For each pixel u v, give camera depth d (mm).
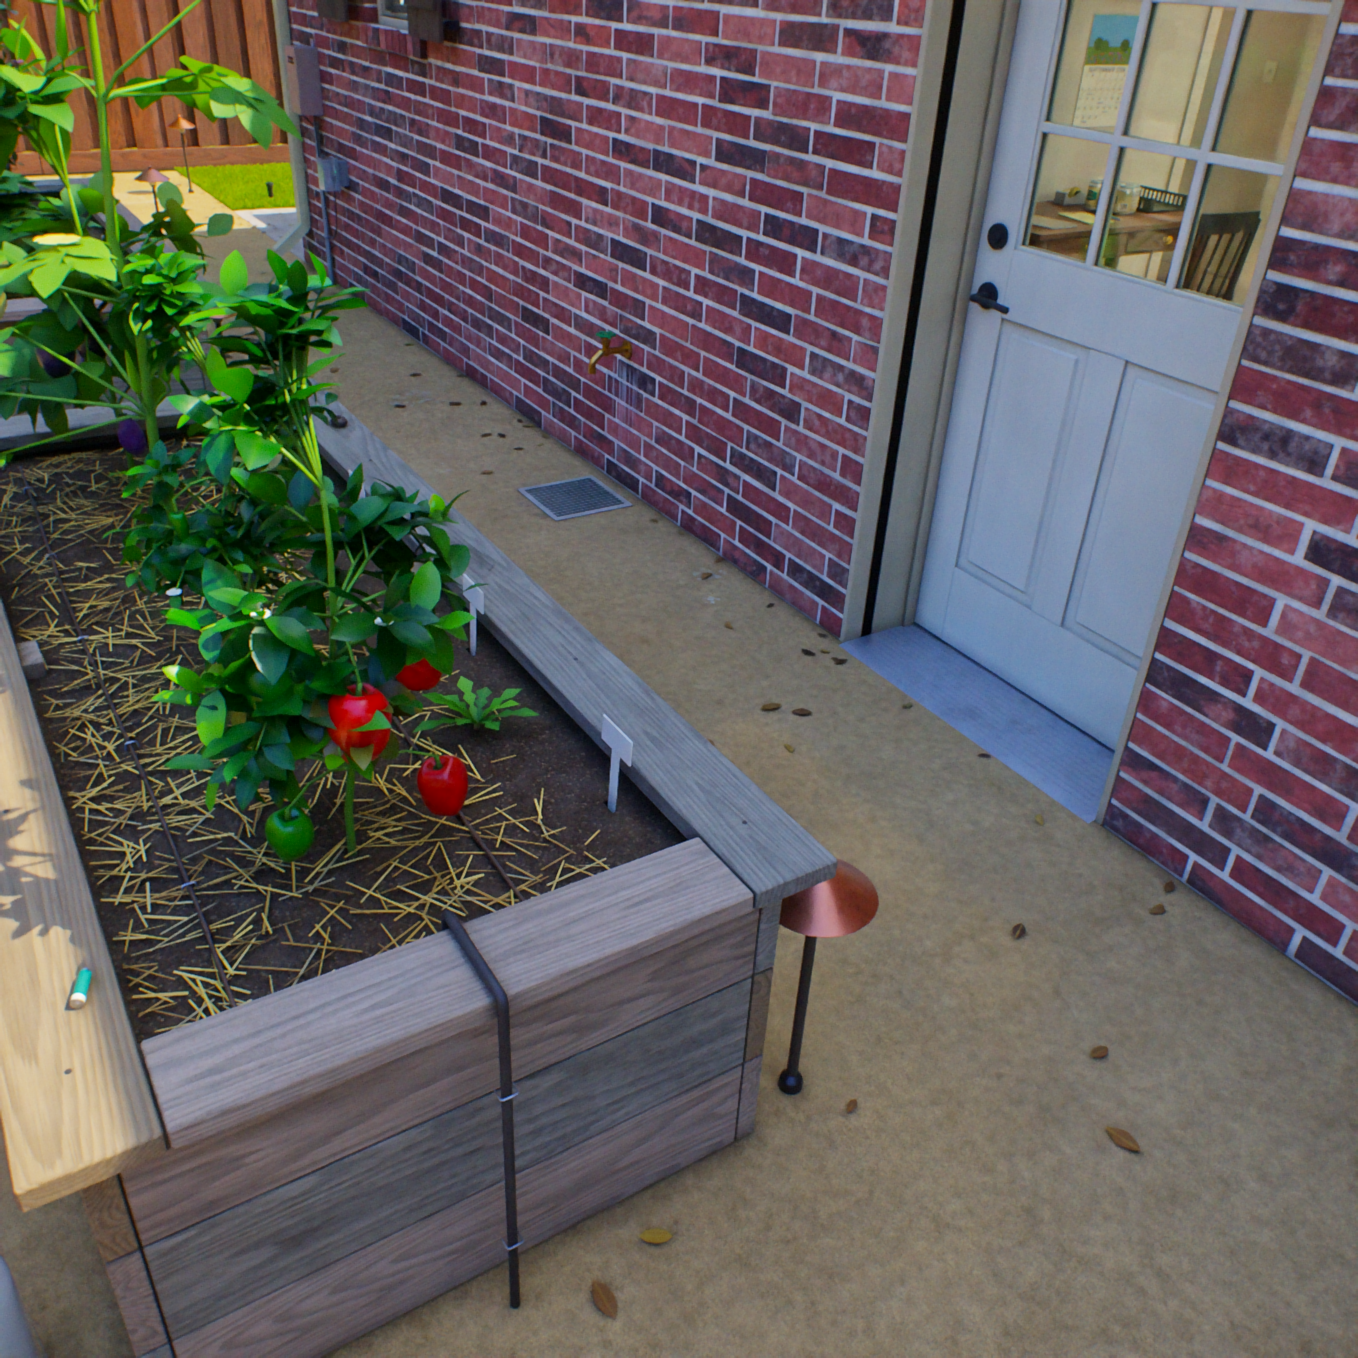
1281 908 2351
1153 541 2701
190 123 8240
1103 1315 1718
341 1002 1372
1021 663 3142
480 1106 1542
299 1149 1399
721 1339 1661
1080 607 2929
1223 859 2441
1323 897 2267
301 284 1341
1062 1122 2002
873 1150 1937
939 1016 2190
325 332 1307
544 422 4673
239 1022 1339
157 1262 1361
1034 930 2397
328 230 6321
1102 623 2883
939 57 2615
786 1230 1808
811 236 3058
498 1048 1507
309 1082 1288
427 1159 1534
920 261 2857
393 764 1881
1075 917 2436
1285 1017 2229
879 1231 1814
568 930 1489
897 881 2505
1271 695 2256
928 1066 2089
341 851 1685
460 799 1665
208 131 9222
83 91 8691
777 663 3249
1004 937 2376
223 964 1497
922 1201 1861
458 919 1592
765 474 3485
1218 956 2359
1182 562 2350
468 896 1630
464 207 4827
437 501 2491
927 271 2884
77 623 2187
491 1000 1388
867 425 3049
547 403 4611
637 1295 1710
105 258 1867
